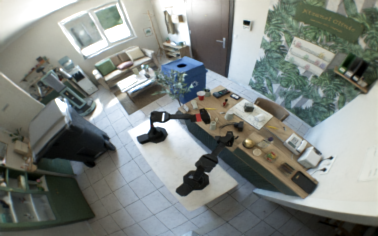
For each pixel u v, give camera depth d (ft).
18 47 2.673
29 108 3.548
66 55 6.089
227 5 3.791
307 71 4.025
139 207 4.482
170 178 3.235
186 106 4.152
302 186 1.907
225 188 2.961
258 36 4.440
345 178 1.271
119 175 5.418
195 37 7.300
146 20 7.762
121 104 8.109
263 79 6.378
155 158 3.599
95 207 4.354
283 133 3.503
